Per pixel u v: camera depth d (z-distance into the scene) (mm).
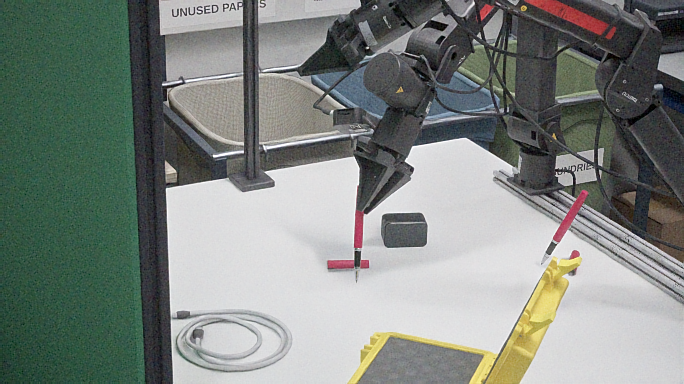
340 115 1898
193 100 2776
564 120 2764
